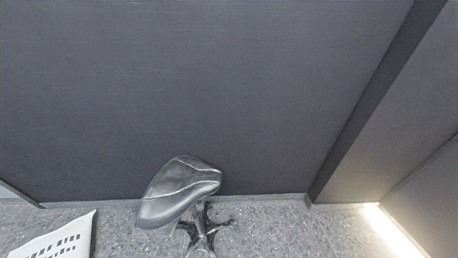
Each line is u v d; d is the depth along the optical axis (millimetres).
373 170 998
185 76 674
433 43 541
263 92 739
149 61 630
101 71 644
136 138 874
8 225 1153
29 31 550
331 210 1292
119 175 1069
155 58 624
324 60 661
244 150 977
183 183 615
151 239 1082
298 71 685
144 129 838
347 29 594
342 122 876
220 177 600
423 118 749
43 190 1132
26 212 1243
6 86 663
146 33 570
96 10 523
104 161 976
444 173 870
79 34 562
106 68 638
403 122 759
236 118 824
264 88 727
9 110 732
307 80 713
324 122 870
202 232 968
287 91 742
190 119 813
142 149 929
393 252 1032
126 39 579
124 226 1157
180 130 855
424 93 663
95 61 620
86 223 1100
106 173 1049
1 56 593
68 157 939
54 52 593
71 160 956
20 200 1335
